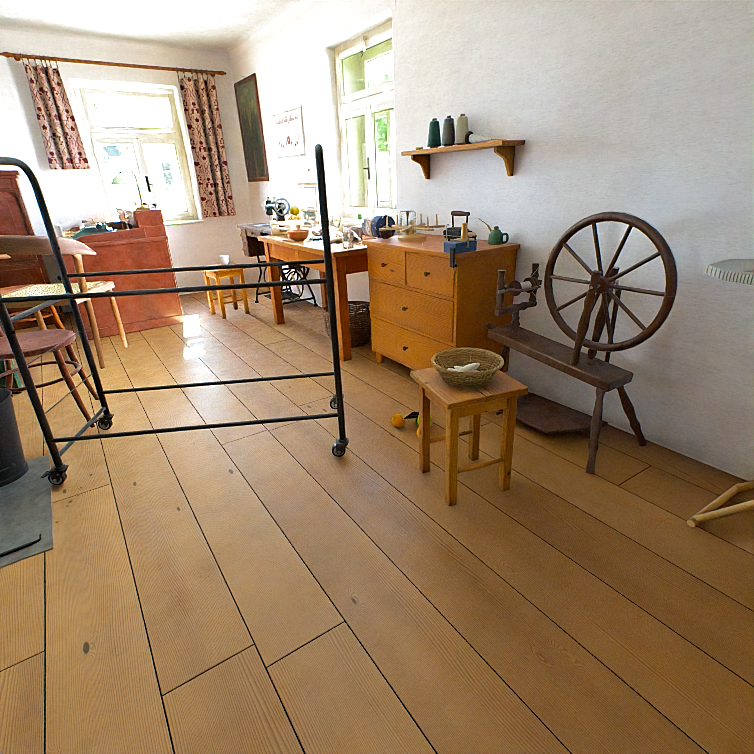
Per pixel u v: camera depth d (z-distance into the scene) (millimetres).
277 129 4463
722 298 1773
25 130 4297
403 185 3140
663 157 1820
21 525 1796
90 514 1840
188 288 1777
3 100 4166
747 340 1742
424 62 2717
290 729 1094
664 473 1920
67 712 1158
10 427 2022
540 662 1213
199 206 5249
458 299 2358
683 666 1194
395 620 1340
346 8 3183
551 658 1221
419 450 1971
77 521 1805
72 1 3526
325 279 1820
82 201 4668
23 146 4321
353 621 1343
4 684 1232
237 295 5279
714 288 1786
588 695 1136
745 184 1636
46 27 4074
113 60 4481
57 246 2113
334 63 3597
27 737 1113
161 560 1596
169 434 2397
